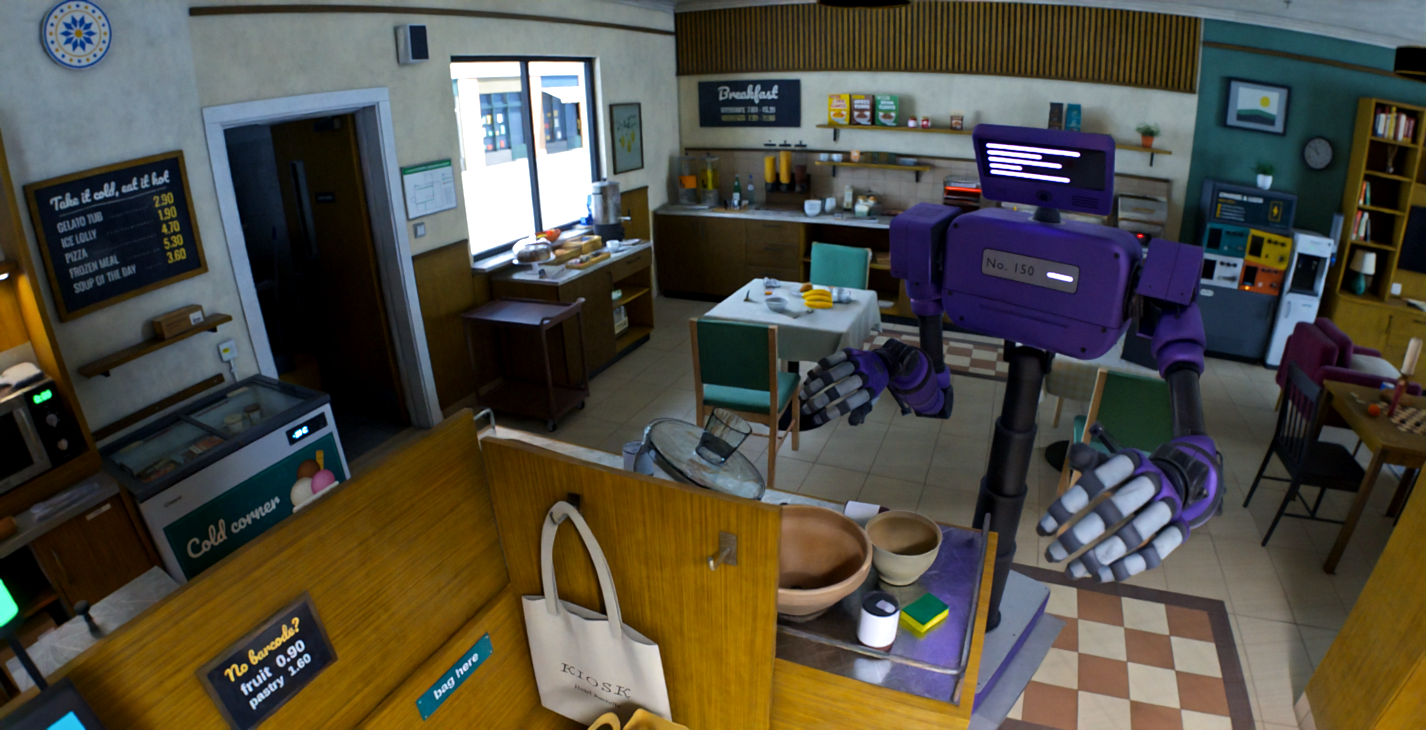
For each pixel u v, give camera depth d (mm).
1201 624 2287
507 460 1195
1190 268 1307
